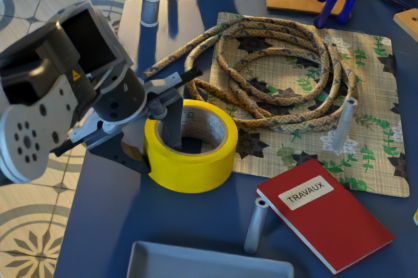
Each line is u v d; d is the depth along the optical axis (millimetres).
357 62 1212
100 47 832
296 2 1295
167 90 930
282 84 1155
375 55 1230
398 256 967
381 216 1008
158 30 1208
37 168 663
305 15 1282
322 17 1246
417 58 1242
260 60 1186
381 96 1165
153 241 936
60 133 705
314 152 1068
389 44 1253
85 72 848
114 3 2538
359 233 968
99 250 918
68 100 728
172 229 952
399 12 1314
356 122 1119
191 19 1237
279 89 1147
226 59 1178
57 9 2480
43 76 709
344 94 1157
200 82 1121
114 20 2479
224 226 965
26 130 659
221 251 939
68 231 930
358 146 1086
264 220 912
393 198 1032
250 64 1177
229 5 1275
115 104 884
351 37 1253
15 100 696
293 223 965
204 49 1181
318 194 1002
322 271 937
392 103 1157
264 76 1162
